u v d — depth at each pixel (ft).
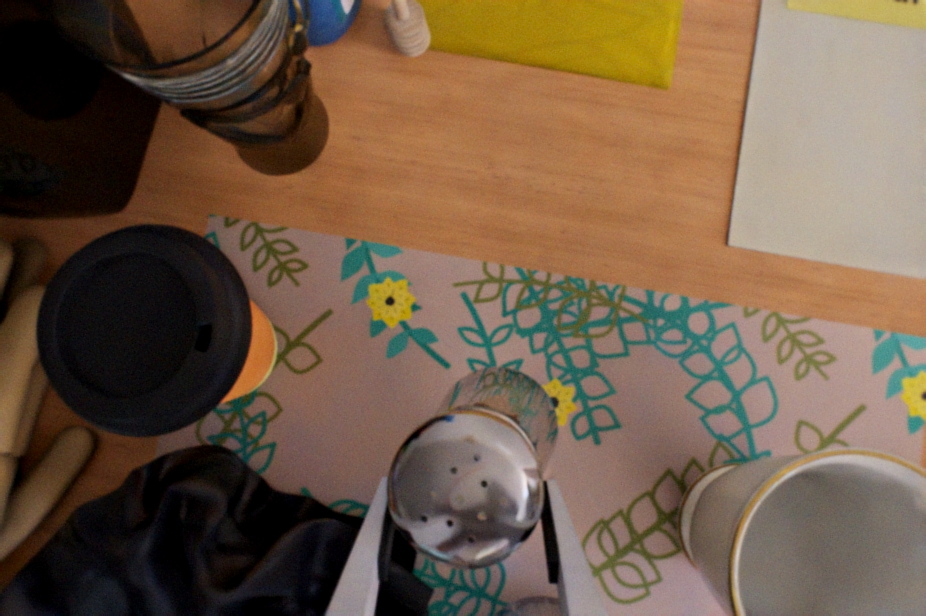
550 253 1.272
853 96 1.280
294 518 1.220
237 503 1.207
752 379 1.231
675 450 1.222
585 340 1.250
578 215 1.278
